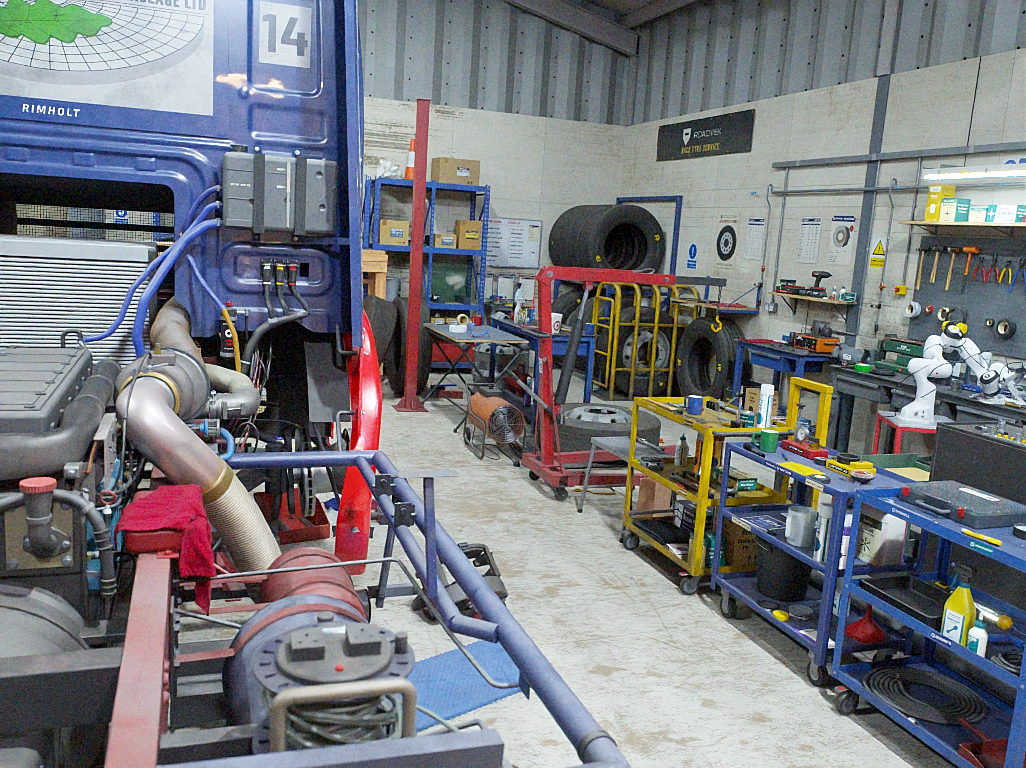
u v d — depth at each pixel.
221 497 2.791
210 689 2.521
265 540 2.957
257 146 3.419
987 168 5.812
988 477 3.883
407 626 3.963
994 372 5.478
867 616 3.761
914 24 7.144
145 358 2.825
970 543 2.865
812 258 8.159
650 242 10.593
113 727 1.469
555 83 11.411
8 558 2.122
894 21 7.174
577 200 11.670
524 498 5.986
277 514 4.235
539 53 11.184
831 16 8.013
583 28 11.166
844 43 7.950
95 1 3.149
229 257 3.451
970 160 6.510
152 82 3.255
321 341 3.773
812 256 8.160
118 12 3.178
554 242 11.296
